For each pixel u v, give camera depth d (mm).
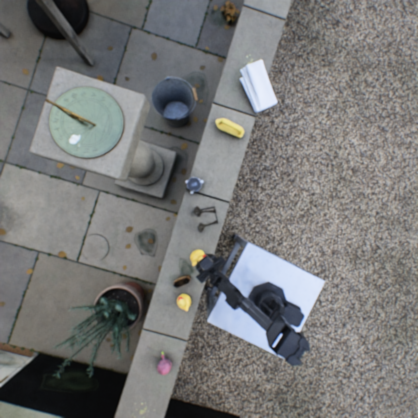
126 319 1387
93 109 799
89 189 1676
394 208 1690
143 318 1685
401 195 1694
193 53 1727
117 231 1683
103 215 1680
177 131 1714
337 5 1686
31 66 1666
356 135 1682
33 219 1654
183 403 1575
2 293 1638
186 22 1727
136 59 1705
